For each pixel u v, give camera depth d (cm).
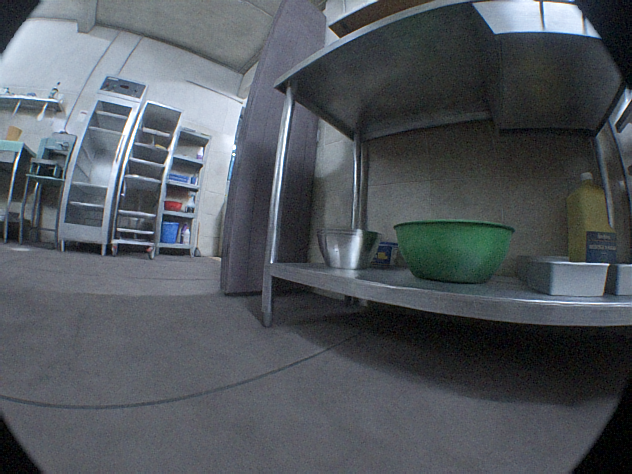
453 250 32.3
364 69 53.1
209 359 35.3
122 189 173.1
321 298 101.6
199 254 236.6
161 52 170.1
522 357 28.2
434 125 70.6
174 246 202.2
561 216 34.8
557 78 13.5
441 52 36.8
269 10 150.1
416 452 14.3
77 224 99.4
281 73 96.9
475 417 17.1
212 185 258.6
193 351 36.8
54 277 44.0
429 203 74.2
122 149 123.5
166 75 186.3
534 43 11.0
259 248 93.8
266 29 181.4
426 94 57.6
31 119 61.9
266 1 135.9
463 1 16.5
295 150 107.6
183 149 224.1
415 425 19.5
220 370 32.4
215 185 261.8
